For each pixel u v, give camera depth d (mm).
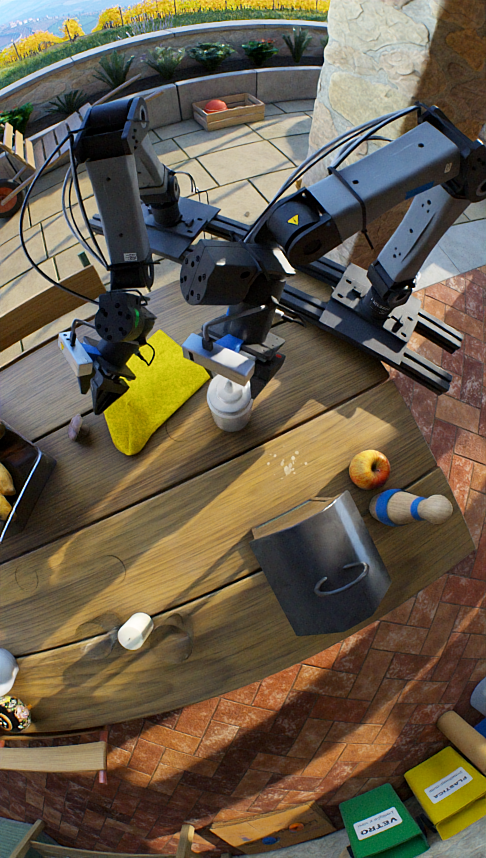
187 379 650
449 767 789
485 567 1224
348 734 1053
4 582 559
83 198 1788
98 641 535
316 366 657
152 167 462
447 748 945
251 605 553
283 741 1060
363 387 646
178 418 637
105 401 567
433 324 643
